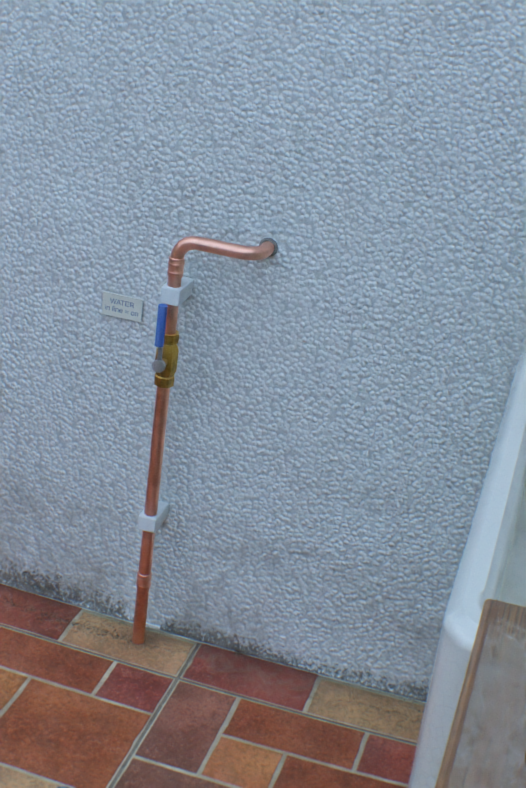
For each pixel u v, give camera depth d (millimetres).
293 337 2059
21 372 2233
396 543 2119
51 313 2178
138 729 2046
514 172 1872
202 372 2127
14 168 2114
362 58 1887
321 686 2210
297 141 1957
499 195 1889
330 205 1973
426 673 2180
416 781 922
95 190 2083
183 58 1969
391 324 2003
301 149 1959
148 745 2012
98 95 2030
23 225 2142
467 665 861
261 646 2263
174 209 2052
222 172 2008
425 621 2149
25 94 2067
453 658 870
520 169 1868
